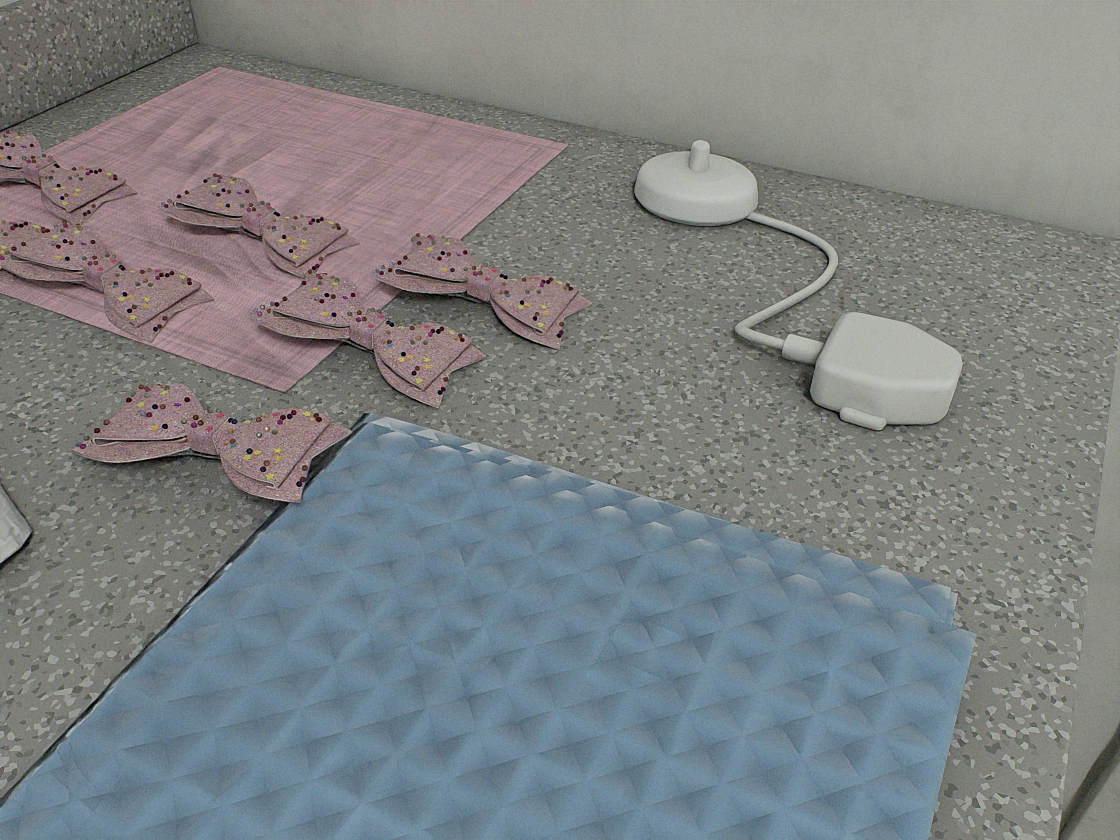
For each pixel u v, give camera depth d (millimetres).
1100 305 457
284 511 344
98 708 284
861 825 254
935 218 519
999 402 403
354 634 301
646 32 562
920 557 339
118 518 350
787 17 523
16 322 441
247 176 547
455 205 524
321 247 477
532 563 323
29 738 284
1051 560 338
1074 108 487
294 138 585
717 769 268
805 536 346
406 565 322
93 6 620
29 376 411
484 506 341
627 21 564
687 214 505
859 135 542
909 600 313
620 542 329
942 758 267
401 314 448
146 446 358
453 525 336
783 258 487
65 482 364
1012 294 464
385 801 260
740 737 275
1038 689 299
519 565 323
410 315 447
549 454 377
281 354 422
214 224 484
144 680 290
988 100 502
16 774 275
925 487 365
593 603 311
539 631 303
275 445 348
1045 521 352
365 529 335
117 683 290
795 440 384
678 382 411
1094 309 455
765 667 293
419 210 519
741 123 568
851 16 508
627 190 540
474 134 591
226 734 275
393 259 482
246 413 394
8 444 379
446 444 368
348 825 255
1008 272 479
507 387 408
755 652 297
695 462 374
